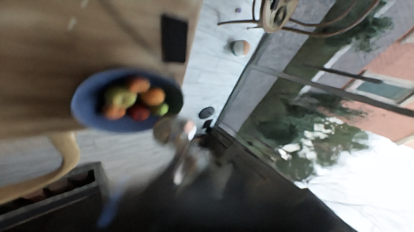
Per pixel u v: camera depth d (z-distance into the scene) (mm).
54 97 322
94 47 298
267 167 1932
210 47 1260
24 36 235
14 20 219
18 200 1125
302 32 989
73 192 1192
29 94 293
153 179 72
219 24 1122
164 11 324
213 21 1094
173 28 355
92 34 282
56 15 239
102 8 264
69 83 319
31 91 291
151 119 509
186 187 71
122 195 56
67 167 557
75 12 248
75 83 326
